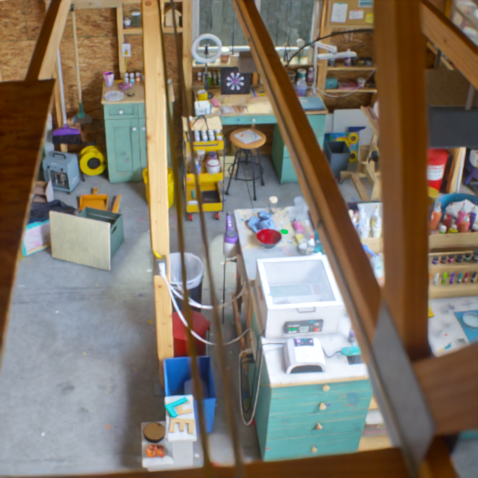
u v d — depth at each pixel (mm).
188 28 5889
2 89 1530
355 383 3523
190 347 929
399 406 877
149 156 3304
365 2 5921
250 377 4263
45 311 4928
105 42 6006
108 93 5850
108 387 4394
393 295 894
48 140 6413
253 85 6309
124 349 4668
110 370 4511
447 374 727
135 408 4268
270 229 4272
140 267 5366
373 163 6311
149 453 3698
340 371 3421
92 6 5629
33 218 5704
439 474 781
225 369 898
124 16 5883
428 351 865
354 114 6589
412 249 850
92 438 4066
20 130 1376
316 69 6084
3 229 1109
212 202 5900
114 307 4995
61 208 5891
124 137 5991
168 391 4239
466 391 680
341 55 5581
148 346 4701
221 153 6715
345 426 3746
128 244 5590
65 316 4897
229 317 4958
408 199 844
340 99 6669
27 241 5391
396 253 876
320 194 1260
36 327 4794
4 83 1556
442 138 2081
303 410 3603
